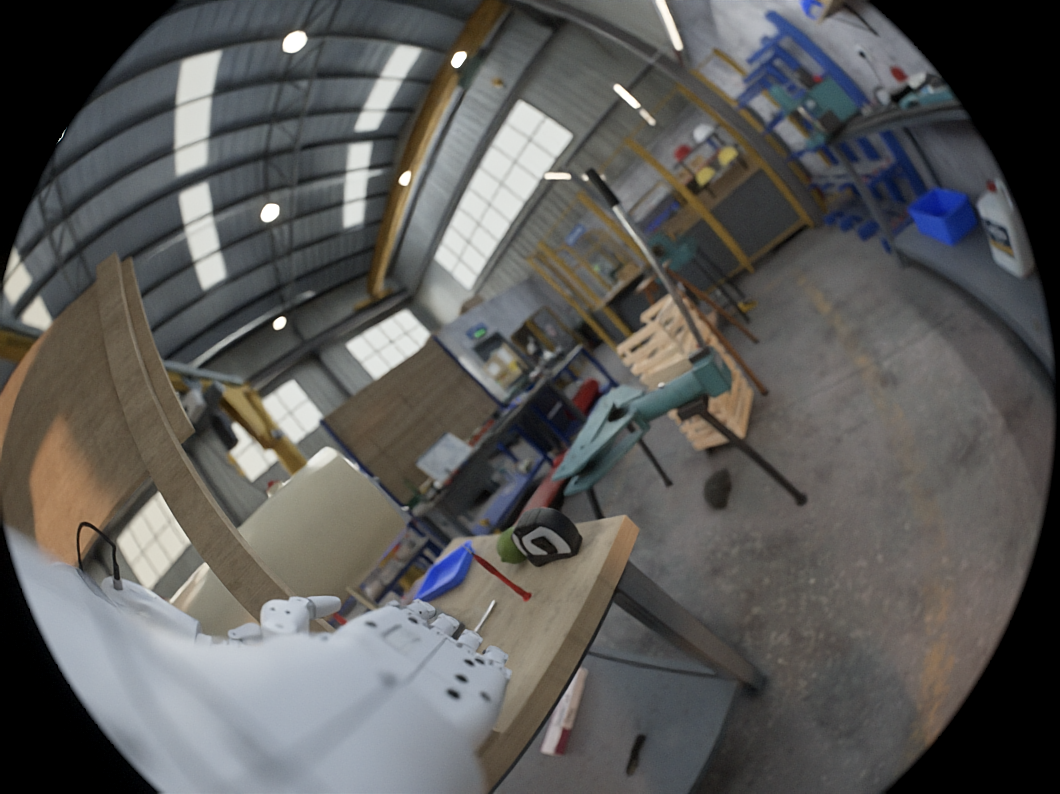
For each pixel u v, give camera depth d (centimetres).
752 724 36.6
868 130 34.5
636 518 158.3
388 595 405.4
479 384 322.5
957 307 37.3
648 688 58.1
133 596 8.7
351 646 7.9
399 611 13.4
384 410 260.3
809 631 46.4
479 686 9.5
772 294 211.4
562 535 39.0
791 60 68.2
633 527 39.2
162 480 14.9
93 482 10.0
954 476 27.7
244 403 241.5
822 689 29.9
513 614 38.3
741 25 73.9
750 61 74.6
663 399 89.7
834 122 51.8
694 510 127.4
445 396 298.0
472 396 313.9
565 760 49.4
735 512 106.0
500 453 691.3
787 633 51.8
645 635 91.7
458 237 900.4
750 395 142.5
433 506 181.0
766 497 97.4
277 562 31.8
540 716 22.3
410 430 265.8
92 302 12.2
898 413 59.2
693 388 81.5
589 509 206.6
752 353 181.6
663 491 158.2
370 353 1017.6
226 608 24.4
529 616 35.5
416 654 9.8
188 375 170.5
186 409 155.7
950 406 36.3
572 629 28.7
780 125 195.8
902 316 71.5
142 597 9.7
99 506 9.9
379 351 1039.1
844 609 41.8
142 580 330.6
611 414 127.8
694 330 74.7
